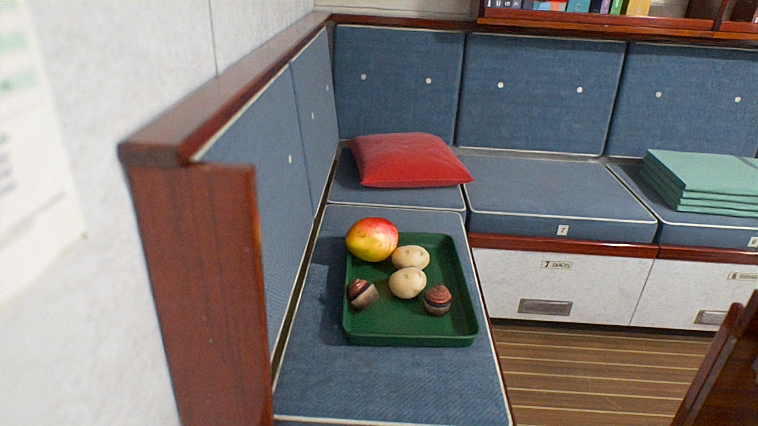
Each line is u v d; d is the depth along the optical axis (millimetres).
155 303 661
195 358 701
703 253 1514
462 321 1035
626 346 1657
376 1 1804
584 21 1628
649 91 1842
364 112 1899
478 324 973
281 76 1059
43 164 422
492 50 1803
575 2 1639
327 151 1618
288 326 1140
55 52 434
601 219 1508
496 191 1637
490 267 1572
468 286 1151
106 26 509
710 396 845
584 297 1617
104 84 511
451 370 914
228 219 588
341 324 1010
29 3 399
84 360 506
